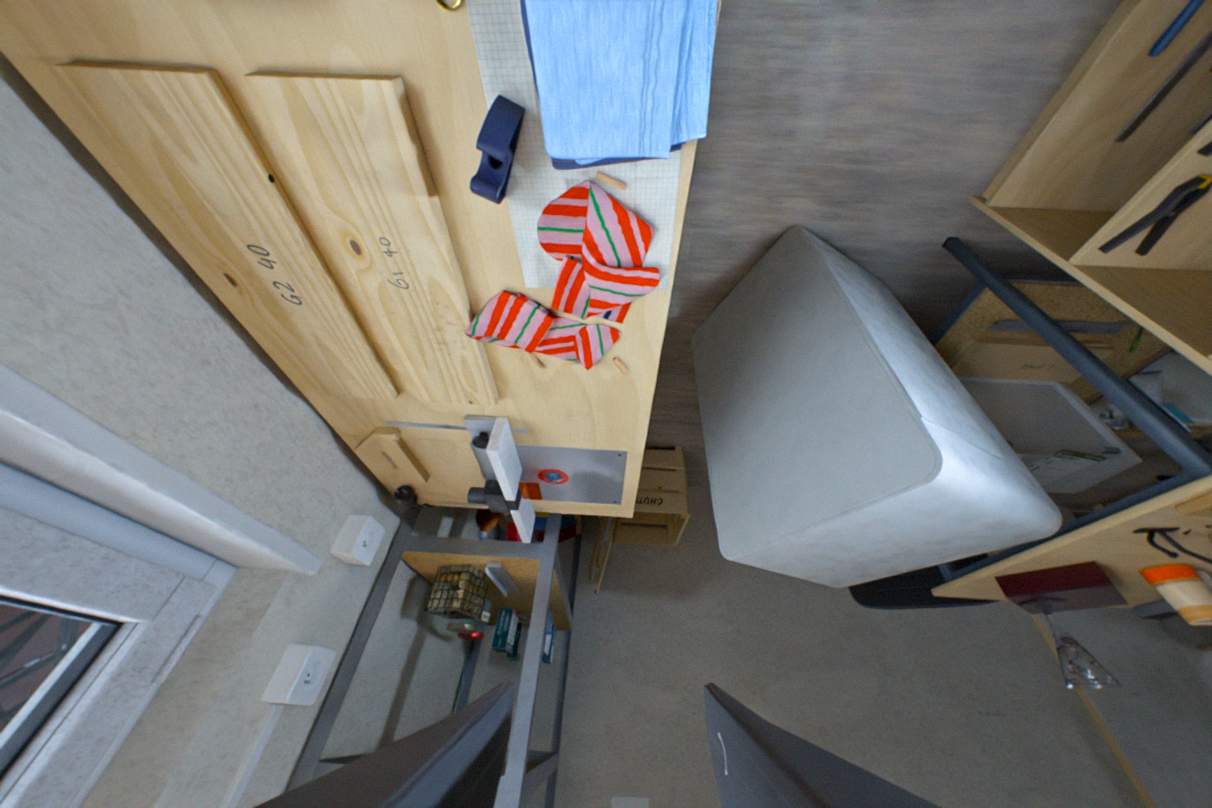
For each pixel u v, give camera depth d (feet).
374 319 1.647
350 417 2.210
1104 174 3.126
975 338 3.730
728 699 0.297
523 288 1.489
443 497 2.953
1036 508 2.213
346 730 2.664
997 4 2.615
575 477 2.603
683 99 0.961
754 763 0.231
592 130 0.998
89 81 1.010
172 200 1.240
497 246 1.363
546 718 5.459
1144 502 2.235
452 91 1.032
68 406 1.151
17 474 1.299
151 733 1.660
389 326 1.596
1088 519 2.582
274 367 1.942
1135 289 2.500
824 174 3.454
